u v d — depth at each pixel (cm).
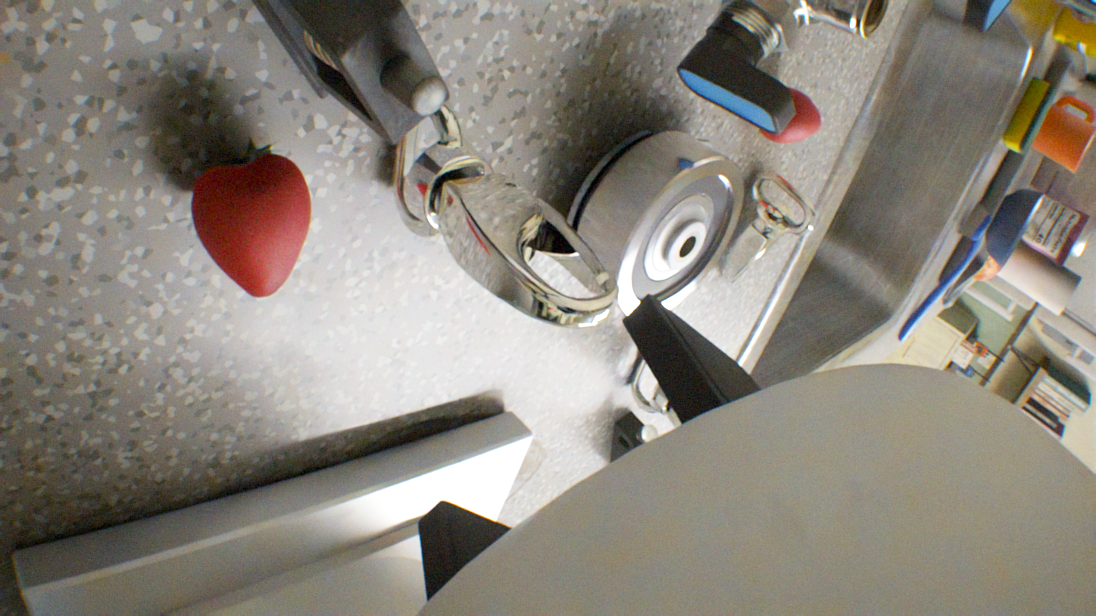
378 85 9.5
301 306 16.4
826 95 30.5
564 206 21.5
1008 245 98.5
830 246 85.4
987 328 323.8
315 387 18.3
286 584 19.0
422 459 22.1
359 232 16.4
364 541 21.5
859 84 32.6
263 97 12.7
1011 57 65.0
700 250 22.6
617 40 18.8
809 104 24.8
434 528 7.5
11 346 11.2
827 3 17.1
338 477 20.1
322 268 16.2
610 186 19.4
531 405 27.5
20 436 12.3
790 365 60.6
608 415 33.6
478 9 15.0
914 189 77.1
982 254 116.6
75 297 11.9
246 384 16.5
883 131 78.3
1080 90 135.1
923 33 71.9
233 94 12.2
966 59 69.4
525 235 12.6
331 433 19.9
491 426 24.9
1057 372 292.7
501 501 26.9
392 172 16.1
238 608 17.9
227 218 11.5
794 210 35.6
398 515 22.1
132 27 10.1
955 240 88.1
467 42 15.4
